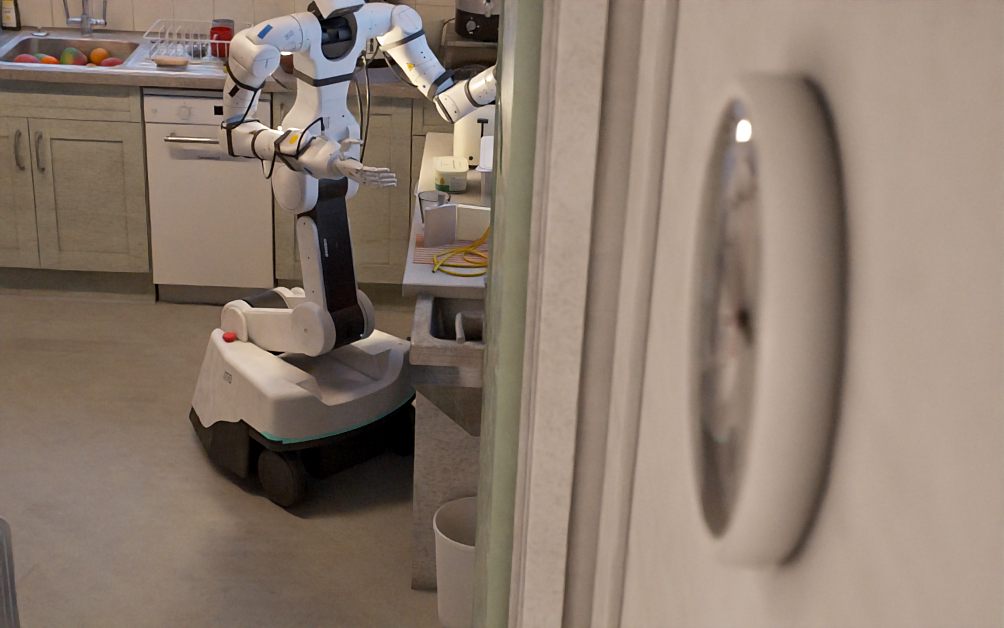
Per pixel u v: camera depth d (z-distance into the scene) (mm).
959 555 585
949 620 593
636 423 1727
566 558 2213
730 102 926
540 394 2101
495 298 2538
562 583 2229
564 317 2053
